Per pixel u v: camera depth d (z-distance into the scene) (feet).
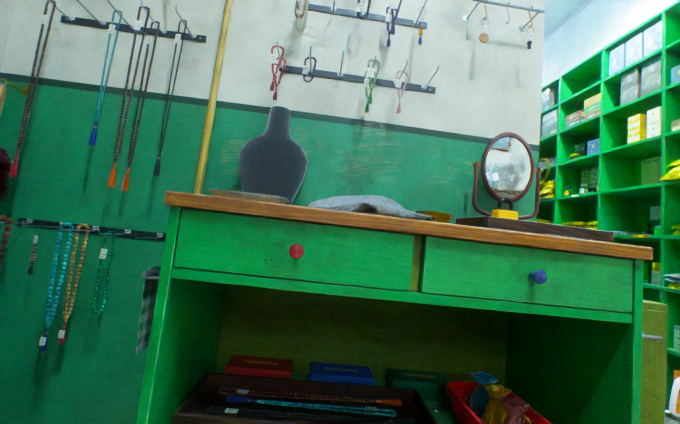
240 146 3.409
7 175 3.198
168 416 2.116
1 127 3.234
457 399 2.595
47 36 3.069
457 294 2.034
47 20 3.366
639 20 8.060
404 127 3.570
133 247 3.233
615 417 2.153
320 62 3.561
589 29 9.667
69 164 3.255
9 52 3.306
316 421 2.399
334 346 3.271
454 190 3.551
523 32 3.794
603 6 9.237
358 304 3.327
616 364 2.190
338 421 2.430
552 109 9.833
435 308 3.386
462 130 3.621
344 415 2.521
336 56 3.582
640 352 2.089
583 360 2.453
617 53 7.752
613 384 2.195
